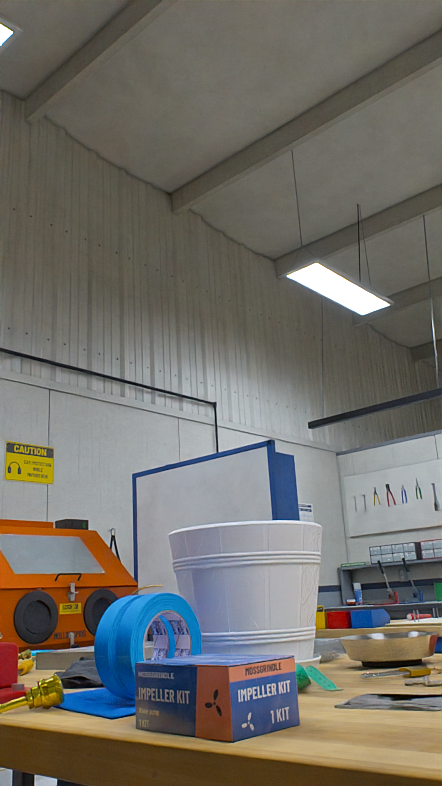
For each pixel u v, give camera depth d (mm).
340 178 5737
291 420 6603
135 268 5464
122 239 5411
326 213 6234
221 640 921
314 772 455
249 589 922
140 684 624
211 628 931
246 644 911
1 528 3595
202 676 569
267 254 6935
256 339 6501
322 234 6639
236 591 923
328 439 7013
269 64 4615
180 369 5559
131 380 5136
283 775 470
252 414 6150
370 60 4654
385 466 6669
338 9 4214
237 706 545
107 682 783
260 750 500
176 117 5072
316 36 4405
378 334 8565
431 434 6401
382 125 5175
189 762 528
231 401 5952
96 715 706
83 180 5271
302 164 5599
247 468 3573
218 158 5600
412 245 6706
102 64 4461
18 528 3676
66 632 3333
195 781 521
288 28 4340
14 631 3130
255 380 6337
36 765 652
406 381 8854
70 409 4623
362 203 6112
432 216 6296
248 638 911
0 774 2025
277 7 4201
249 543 931
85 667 1075
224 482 3663
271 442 3495
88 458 4637
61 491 4406
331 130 5253
